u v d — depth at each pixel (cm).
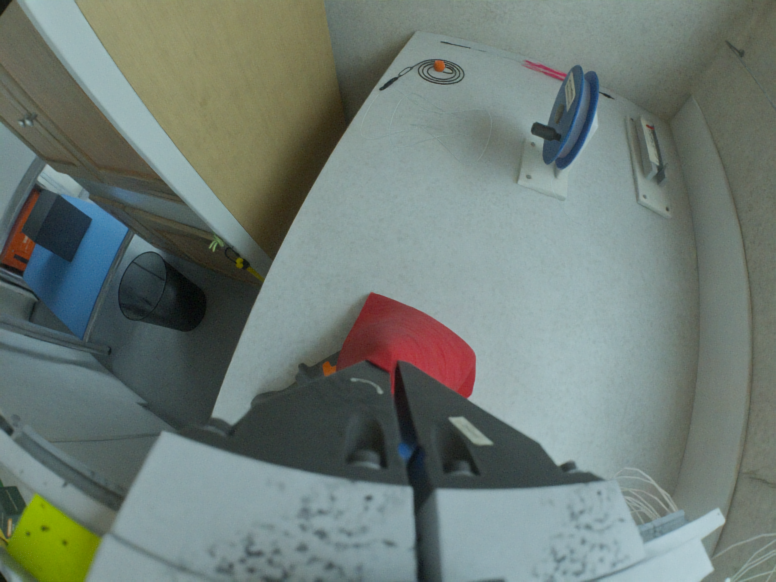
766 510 12.4
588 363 35.2
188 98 33.9
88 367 107.2
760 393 20.8
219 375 123.3
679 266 39.2
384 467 5.3
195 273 138.2
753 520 13.5
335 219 41.6
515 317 37.2
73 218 111.2
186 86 32.4
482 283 38.6
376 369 9.6
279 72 50.6
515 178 43.6
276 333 37.0
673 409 32.5
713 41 26.9
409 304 37.9
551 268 39.1
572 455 31.8
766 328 22.4
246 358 36.0
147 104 27.8
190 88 33.3
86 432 59.5
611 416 33.0
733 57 25.3
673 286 38.2
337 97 77.8
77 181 75.9
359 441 6.1
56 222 100.3
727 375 27.1
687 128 43.4
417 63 52.5
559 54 51.0
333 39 65.9
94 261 116.4
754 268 26.3
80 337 104.1
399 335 14.6
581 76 26.3
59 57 13.4
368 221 41.4
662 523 5.1
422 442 6.1
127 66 21.9
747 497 16.2
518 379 35.0
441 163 44.3
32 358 70.9
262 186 62.4
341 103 81.6
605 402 33.6
